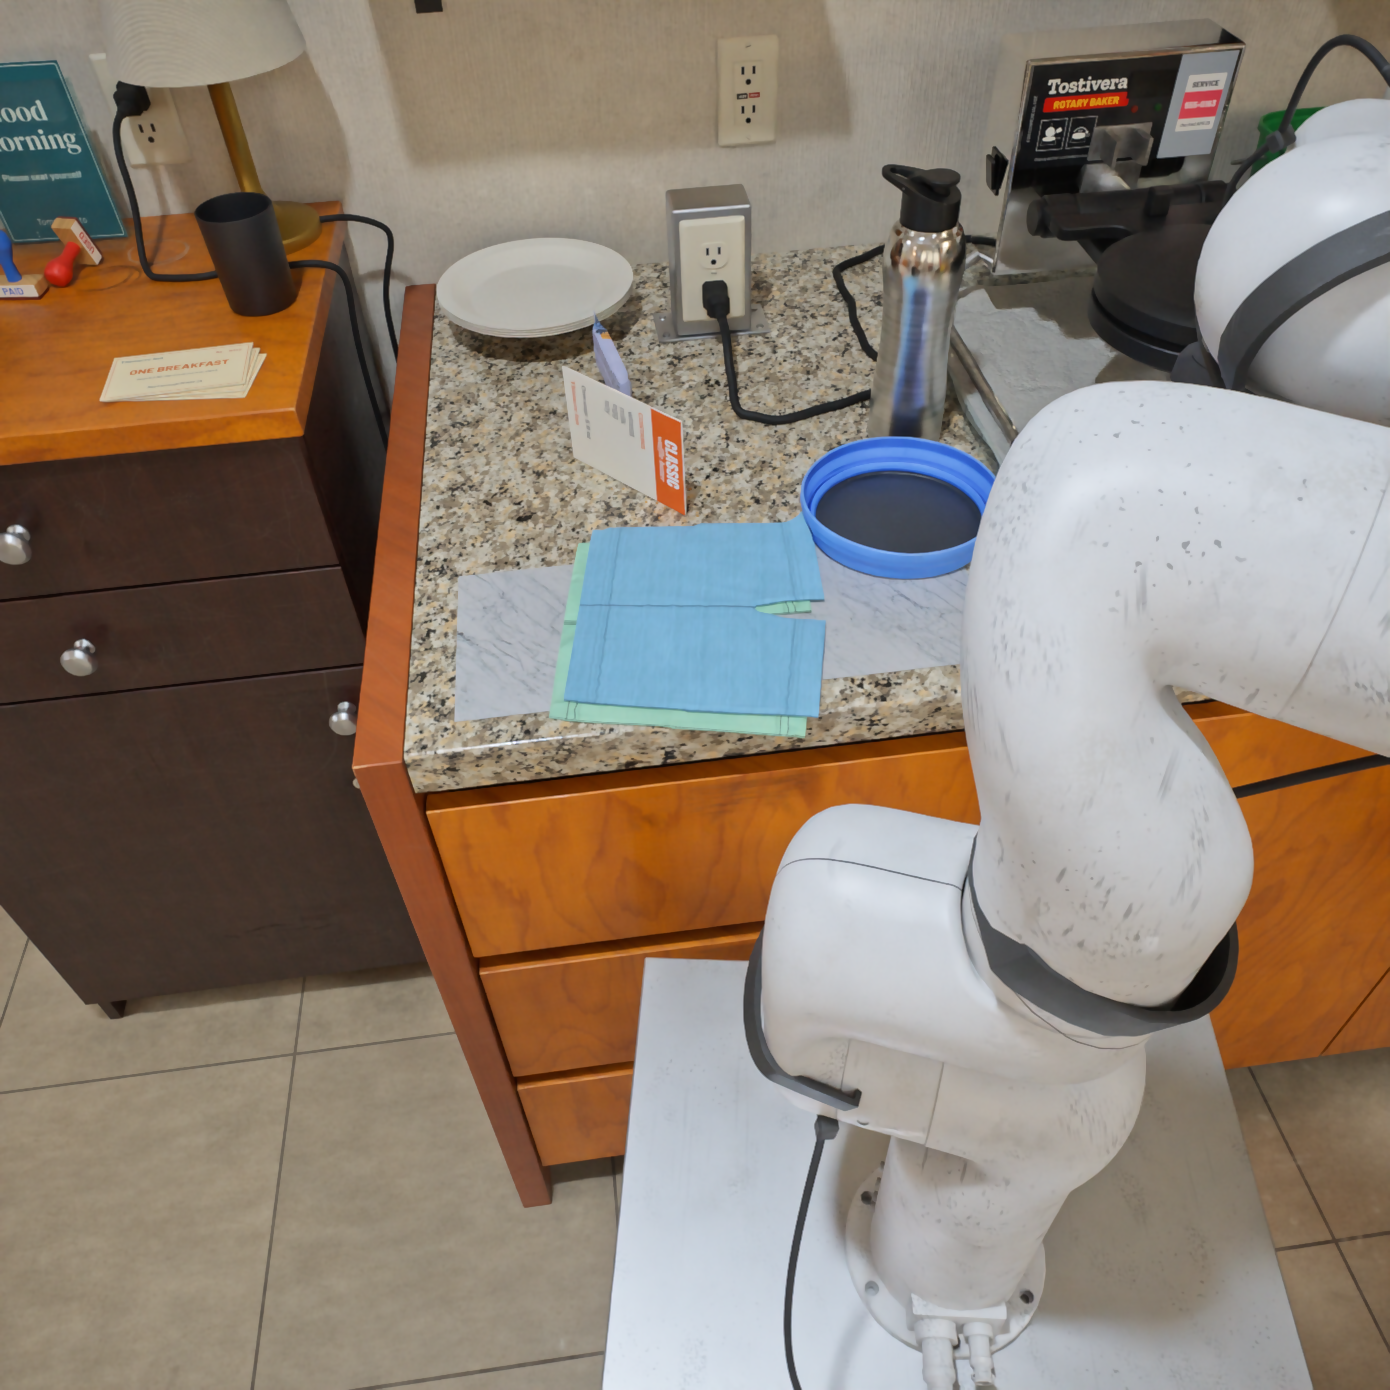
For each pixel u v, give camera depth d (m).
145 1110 1.615
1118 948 0.339
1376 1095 1.574
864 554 0.958
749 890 1.050
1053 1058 0.411
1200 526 0.291
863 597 0.961
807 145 1.337
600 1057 1.247
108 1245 1.488
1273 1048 1.467
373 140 1.272
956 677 0.893
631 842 0.974
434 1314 1.417
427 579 0.998
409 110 1.255
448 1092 1.619
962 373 1.190
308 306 1.128
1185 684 0.322
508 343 1.285
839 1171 0.763
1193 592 0.295
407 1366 1.378
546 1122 1.348
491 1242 1.475
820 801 0.967
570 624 0.946
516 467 1.113
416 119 1.263
